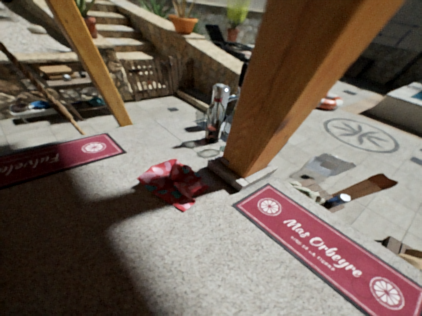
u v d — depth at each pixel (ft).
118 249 1.367
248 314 1.178
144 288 1.211
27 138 6.031
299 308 1.236
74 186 1.723
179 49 9.168
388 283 1.416
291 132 1.366
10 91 6.047
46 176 1.766
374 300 1.317
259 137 1.257
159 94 9.191
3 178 1.677
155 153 2.205
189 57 8.980
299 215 1.783
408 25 14.349
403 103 10.046
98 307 1.113
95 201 1.635
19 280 1.161
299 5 0.647
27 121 6.609
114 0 10.935
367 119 10.779
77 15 3.119
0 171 1.728
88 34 3.403
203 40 8.745
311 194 2.944
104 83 4.290
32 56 5.759
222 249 1.462
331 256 1.519
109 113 7.772
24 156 1.900
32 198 1.581
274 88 0.931
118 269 1.272
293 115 1.064
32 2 8.126
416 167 7.649
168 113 8.393
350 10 0.569
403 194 6.303
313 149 7.683
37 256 1.269
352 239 1.665
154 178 1.741
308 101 1.007
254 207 1.787
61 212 1.522
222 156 1.859
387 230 5.111
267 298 1.256
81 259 1.289
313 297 1.294
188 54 8.878
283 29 0.732
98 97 7.367
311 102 1.050
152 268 1.303
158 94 9.157
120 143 2.260
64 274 1.213
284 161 6.835
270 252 1.493
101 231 1.448
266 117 1.094
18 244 1.309
